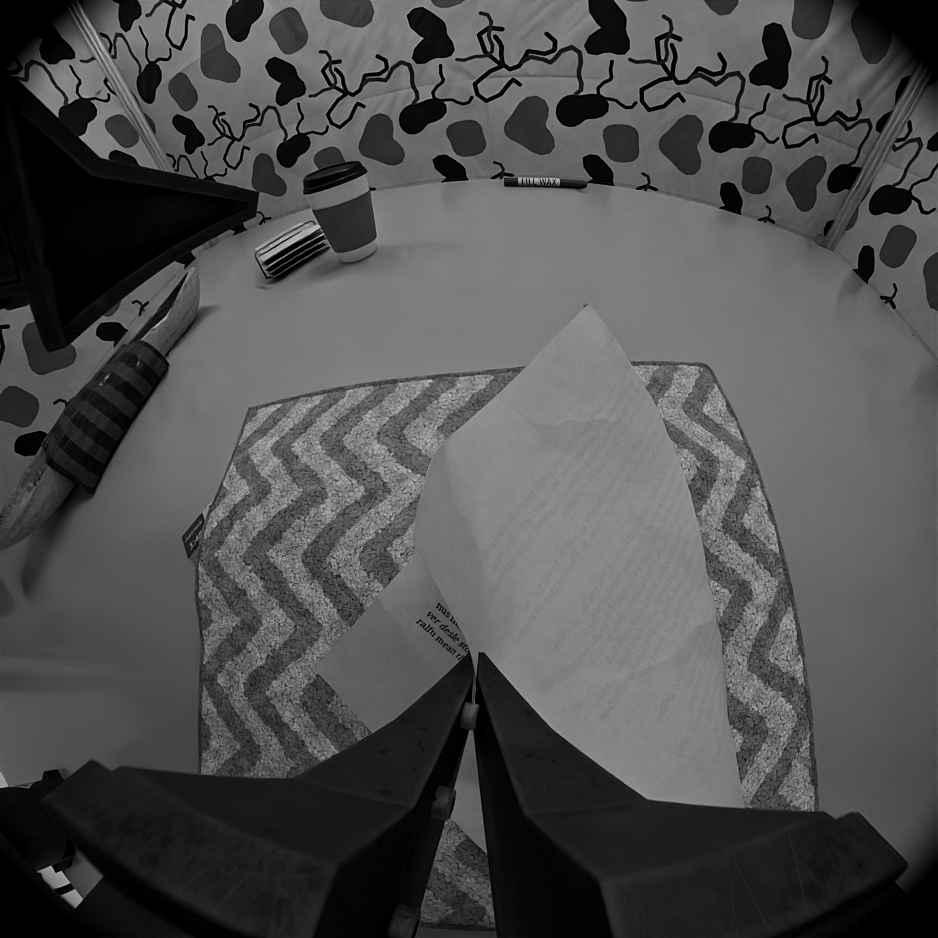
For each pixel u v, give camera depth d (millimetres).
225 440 210
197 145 326
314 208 246
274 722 118
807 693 91
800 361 193
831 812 59
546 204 352
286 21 182
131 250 58
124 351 253
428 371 213
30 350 229
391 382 207
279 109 303
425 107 324
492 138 366
